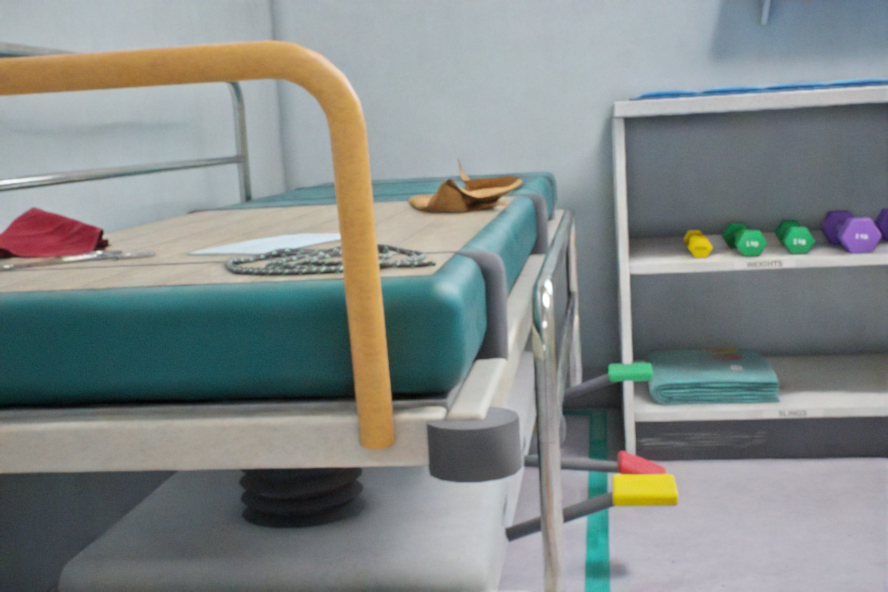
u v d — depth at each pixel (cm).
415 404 90.4
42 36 176.0
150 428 90.3
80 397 93.4
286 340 90.0
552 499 125.1
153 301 91.7
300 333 89.8
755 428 250.3
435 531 139.6
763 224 293.1
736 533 207.5
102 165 195.4
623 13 290.2
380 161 303.2
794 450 249.9
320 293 90.0
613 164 290.4
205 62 80.3
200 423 89.8
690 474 243.0
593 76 293.3
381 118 301.6
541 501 125.8
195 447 90.0
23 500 165.1
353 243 82.6
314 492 143.5
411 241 120.5
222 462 89.9
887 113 285.5
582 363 303.9
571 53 293.2
